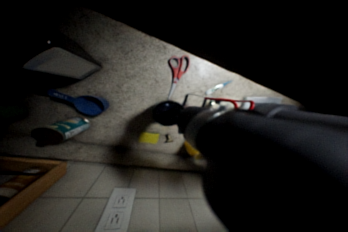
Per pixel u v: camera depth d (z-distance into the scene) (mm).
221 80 357
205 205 301
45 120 336
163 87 340
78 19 238
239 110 83
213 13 932
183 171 418
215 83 359
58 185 241
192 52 1056
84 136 384
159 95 351
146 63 300
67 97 270
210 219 266
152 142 411
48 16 229
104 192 255
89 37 256
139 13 863
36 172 220
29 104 307
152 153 462
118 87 320
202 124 86
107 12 833
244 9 951
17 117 302
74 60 205
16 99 296
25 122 330
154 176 350
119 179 301
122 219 212
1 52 146
